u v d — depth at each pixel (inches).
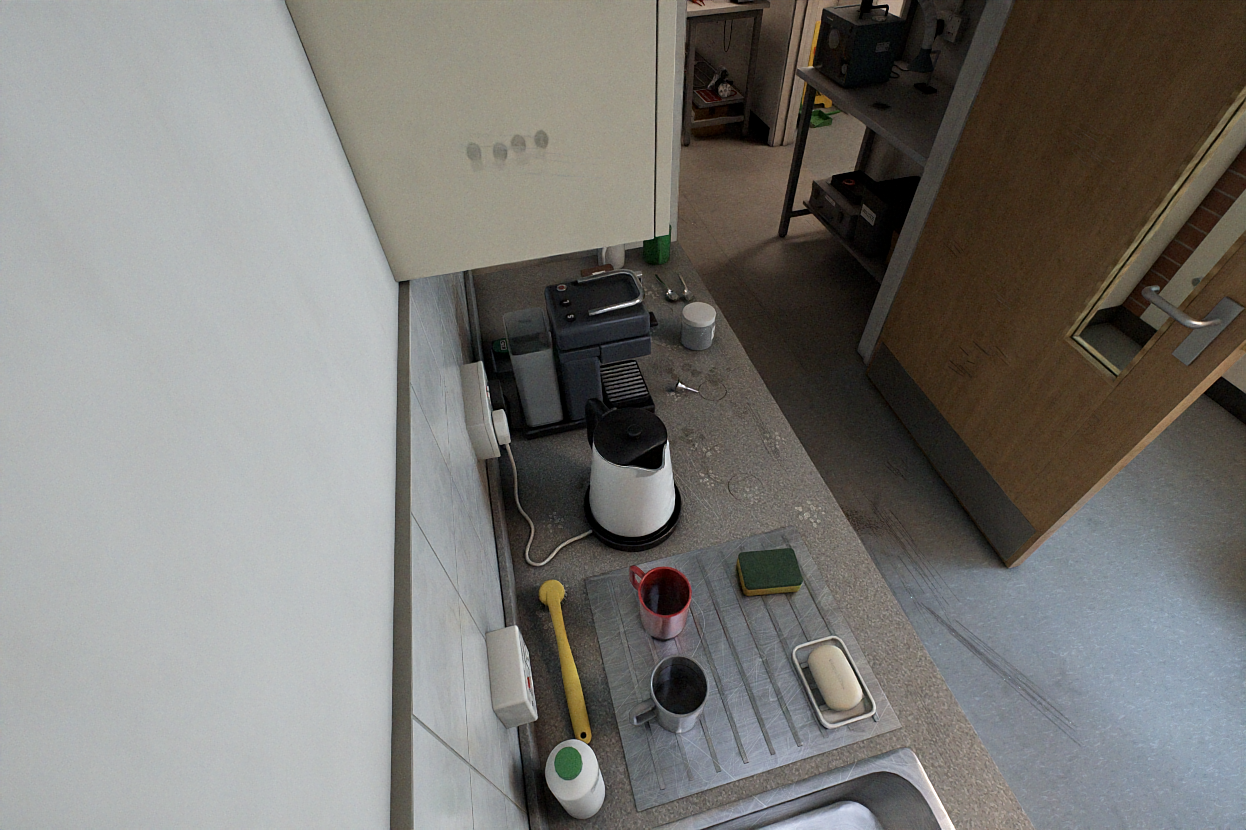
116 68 8.24
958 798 29.27
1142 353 53.16
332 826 9.77
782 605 36.29
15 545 5.21
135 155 8.25
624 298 40.81
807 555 38.56
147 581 6.73
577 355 40.56
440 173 22.11
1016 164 62.72
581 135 22.42
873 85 99.45
